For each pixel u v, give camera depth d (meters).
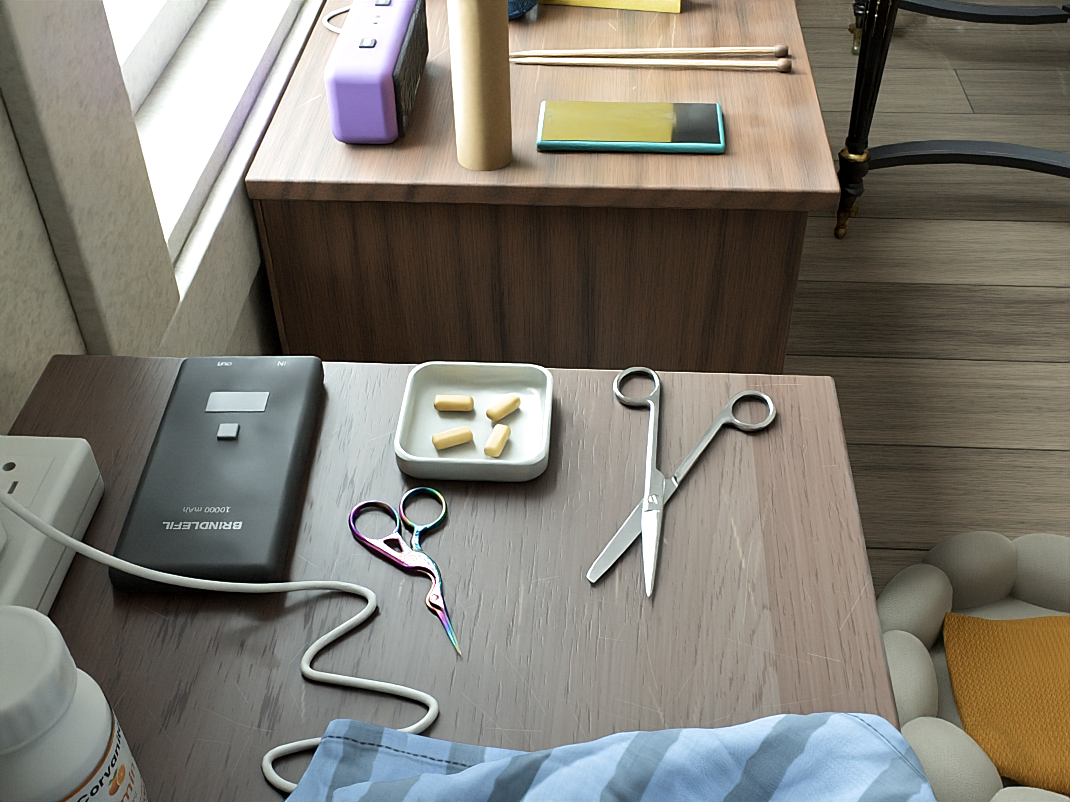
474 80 0.887
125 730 0.448
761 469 0.546
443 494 0.537
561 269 0.984
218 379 0.574
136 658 0.473
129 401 0.588
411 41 0.978
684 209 0.939
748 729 0.429
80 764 0.366
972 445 1.559
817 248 1.899
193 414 0.556
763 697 0.455
